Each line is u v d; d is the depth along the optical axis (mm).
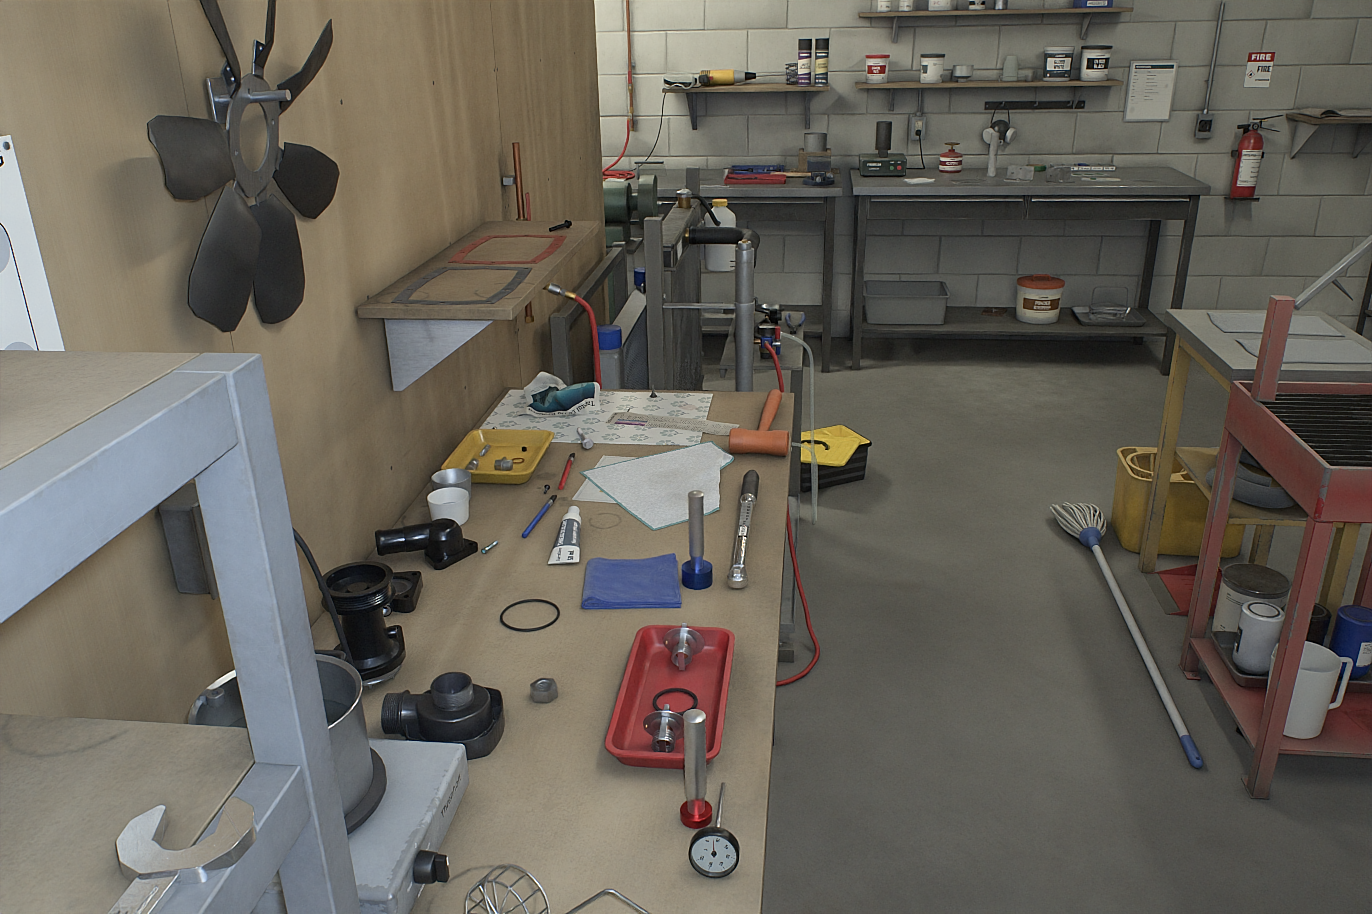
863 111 5409
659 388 2717
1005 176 5166
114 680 1082
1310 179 5291
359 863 997
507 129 2407
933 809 2433
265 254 1311
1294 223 5378
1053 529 3701
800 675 2907
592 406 2276
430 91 1921
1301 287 5493
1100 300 5636
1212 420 4617
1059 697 2813
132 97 1085
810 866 2280
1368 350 2740
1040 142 5370
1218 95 5194
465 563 1664
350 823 1024
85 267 1022
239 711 1083
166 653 1169
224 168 1135
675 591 1560
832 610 3237
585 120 3218
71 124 997
